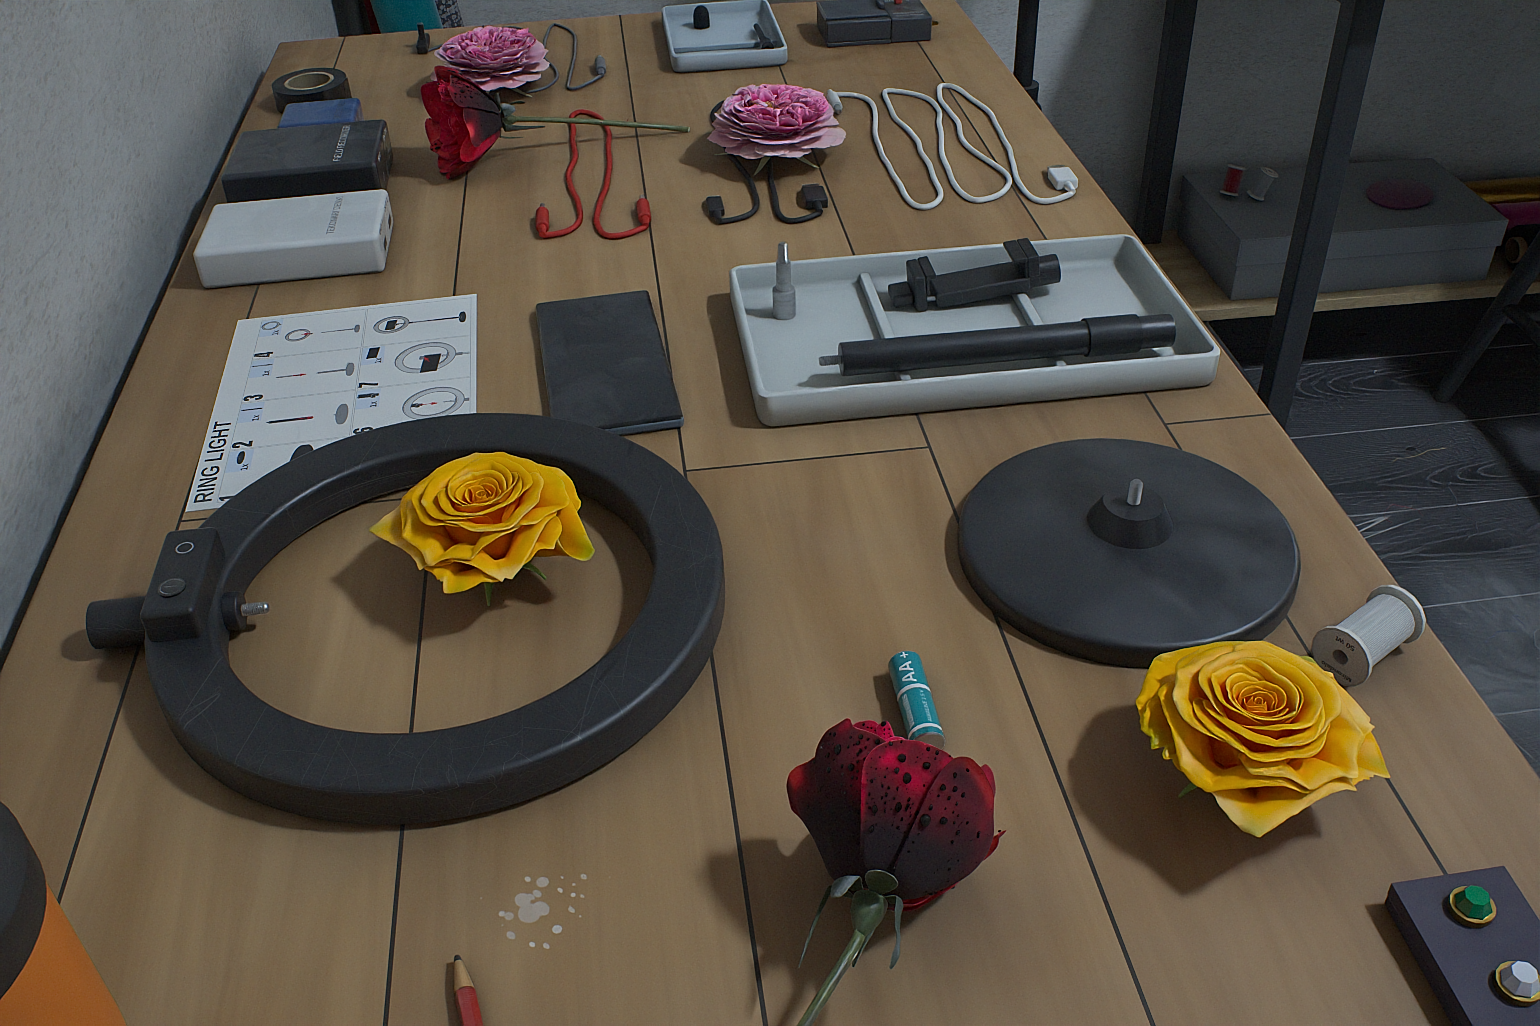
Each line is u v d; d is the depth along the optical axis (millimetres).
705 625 593
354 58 1234
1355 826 525
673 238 930
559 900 509
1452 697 577
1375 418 2071
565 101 1133
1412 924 477
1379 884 503
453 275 898
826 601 637
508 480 635
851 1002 472
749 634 620
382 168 990
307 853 529
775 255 907
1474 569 1790
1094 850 520
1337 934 487
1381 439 2027
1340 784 496
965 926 495
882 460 723
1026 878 511
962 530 657
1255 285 2031
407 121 1110
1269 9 2053
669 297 866
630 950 491
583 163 1033
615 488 674
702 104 1119
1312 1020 460
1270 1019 461
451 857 526
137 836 536
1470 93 2180
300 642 624
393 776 527
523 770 533
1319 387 2141
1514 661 1653
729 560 662
